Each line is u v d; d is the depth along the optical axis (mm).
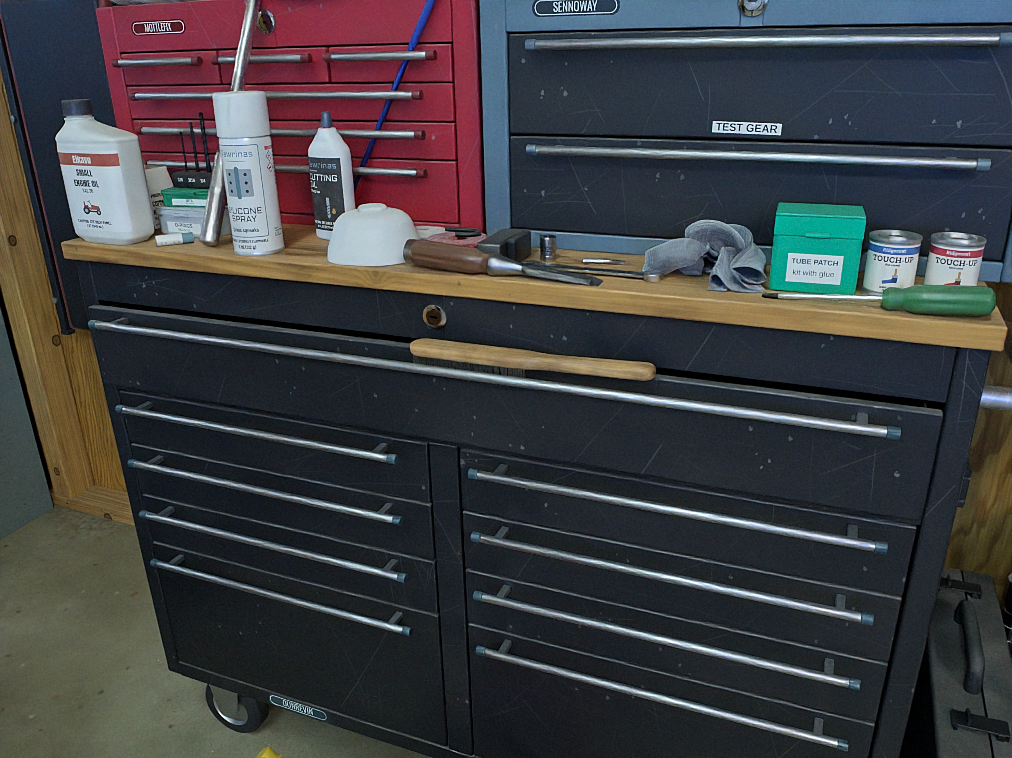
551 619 1078
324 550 1193
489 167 1040
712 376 1164
